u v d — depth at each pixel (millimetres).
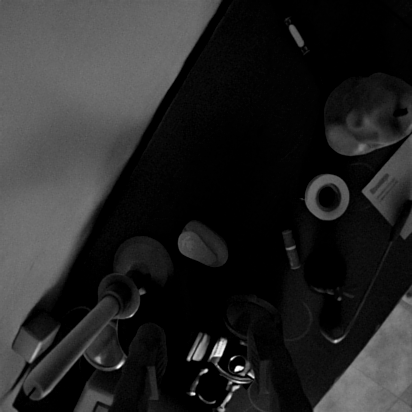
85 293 479
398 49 383
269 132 417
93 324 286
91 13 201
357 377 1217
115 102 313
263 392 191
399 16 908
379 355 1194
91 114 283
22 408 527
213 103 421
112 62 263
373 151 404
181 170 437
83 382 502
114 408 155
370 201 412
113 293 340
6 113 183
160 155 438
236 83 414
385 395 1213
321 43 394
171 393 473
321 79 390
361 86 314
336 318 435
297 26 395
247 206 433
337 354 446
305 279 437
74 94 240
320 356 449
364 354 1201
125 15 238
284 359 188
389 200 408
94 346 429
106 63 255
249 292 448
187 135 430
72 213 371
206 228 426
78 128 275
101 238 464
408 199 405
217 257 407
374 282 426
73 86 232
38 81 194
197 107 424
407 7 853
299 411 149
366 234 419
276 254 437
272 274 441
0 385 459
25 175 239
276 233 433
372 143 331
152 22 283
